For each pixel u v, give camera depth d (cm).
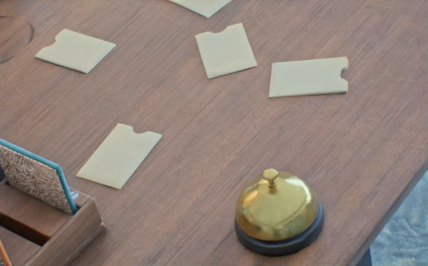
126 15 135.8
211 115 118.3
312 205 101.0
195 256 103.2
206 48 127.1
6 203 107.0
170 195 110.0
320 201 105.5
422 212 222.2
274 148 112.4
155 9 135.6
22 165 104.3
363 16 126.5
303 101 117.2
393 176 106.2
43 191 105.2
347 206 104.3
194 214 107.4
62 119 122.6
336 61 120.7
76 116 122.5
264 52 124.9
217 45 127.1
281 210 99.5
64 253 104.0
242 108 118.2
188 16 133.2
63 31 135.2
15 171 106.3
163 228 106.7
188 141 115.7
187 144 115.4
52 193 104.2
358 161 108.7
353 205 104.3
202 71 124.4
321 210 103.0
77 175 114.8
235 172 110.8
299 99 117.5
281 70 121.5
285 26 127.9
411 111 112.8
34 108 125.1
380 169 107.3
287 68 121.6
